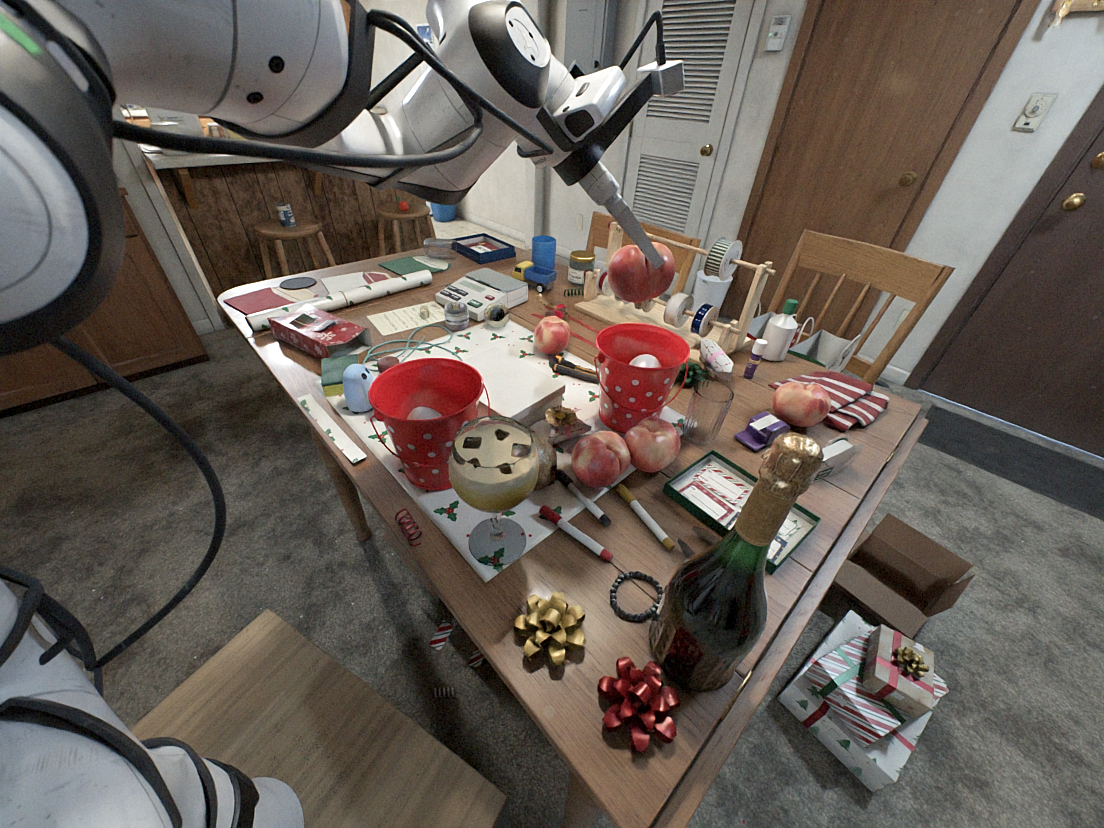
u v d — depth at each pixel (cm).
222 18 18.5
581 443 64.8
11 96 11.6
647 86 47.2
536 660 47.5
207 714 55.5
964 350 213.1
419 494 65.5
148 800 23.6
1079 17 153.8
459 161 41.8
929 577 131.4
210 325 254.4
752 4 219.2
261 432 188.0
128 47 17.2
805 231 130.7
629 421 76.0
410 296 123.2
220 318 270.9
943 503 169.5
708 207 275.2
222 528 30.2
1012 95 171.3
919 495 172.4
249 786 41.4
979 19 169.8
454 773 51.8
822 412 77.0
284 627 64.5
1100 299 175.8
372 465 70.0
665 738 41.7
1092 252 172.5
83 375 193.2
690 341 104.8
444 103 38.0
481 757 101.2
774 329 96.9
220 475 167.6
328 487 164.6
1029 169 175.7
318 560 140.1
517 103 37.5
